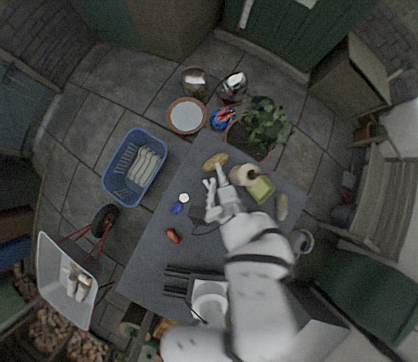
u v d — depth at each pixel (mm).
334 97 1141
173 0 607
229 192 375
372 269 492
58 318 1005
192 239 526
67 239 824
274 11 745
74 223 1276
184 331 147
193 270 513
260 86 1327
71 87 1336
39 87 993
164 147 1036
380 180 868
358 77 732
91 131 1312
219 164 505
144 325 637
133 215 1282
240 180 410
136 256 523
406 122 672
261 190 527
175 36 975
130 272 520
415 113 544
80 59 1331
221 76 1330
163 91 1325
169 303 514
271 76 1333
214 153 537
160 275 520
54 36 792
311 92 1329
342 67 777
